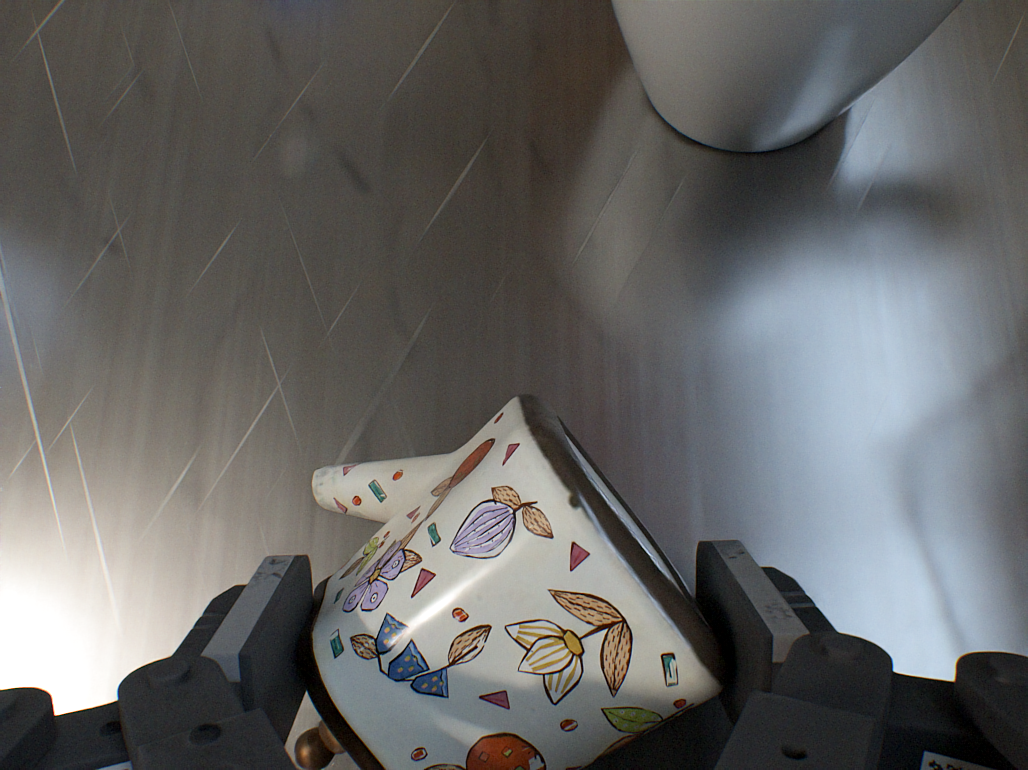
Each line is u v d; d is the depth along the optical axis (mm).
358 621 134
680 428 181
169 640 176
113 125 216
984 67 202
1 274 206
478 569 128
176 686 104
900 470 175
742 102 167
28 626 179
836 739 83
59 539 185
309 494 183
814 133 198
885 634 166
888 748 102
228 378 193
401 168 206
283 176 208
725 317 188
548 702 126
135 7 227
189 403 192
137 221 207
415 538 138
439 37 216
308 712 170
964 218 190
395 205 203
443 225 200
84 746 101
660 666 123
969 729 100
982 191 192
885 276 188
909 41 150
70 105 219
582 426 183
